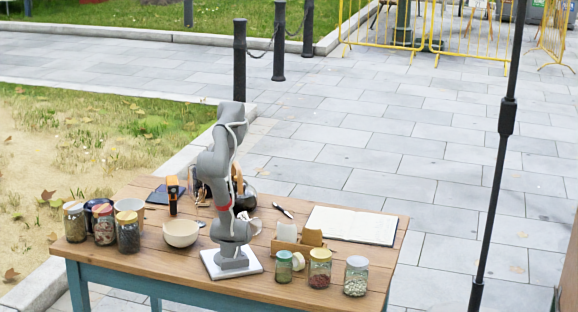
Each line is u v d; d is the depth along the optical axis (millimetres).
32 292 2930
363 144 5125
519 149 5128
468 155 4975
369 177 4543
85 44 8187
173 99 5681
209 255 2051
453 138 5312
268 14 9642
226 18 9335
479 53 8285
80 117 5035
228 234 1955
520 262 3519
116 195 2461
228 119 1785
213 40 8128
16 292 2921
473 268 3460
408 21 8303
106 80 6640
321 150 4987
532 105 6259
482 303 3156
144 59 7472
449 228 3878
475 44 8797
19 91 5730
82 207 2098
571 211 4114
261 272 1996
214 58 7559
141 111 5259
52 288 3030
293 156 4858
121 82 6577
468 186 4443
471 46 8659
